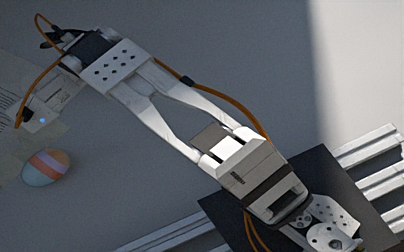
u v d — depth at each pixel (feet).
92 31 1.780
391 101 2.614
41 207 2.645
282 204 1.986
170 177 2.624
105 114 2.722
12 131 2.741
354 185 2.424
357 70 2.663
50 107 1.920
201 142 1.744
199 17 2.796
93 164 2.670
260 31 2.750
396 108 2.605
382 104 2.615
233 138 1.718
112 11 2.846
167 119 2.689
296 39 2.725
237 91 2.691
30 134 2.731
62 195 2.649
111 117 2.716
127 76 1.755
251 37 2.747
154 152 2.658
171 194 2.605
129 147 2.674
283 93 2.669
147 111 1.759
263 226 2.418
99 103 2.738
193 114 2.683
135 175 2.640
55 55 2.818
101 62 1.746
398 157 2.552
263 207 1.936
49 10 2.880
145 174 2.637
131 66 1.743
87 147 2.692
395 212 2.401
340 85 2.653
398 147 2.562
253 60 2.719
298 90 2.666
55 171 2.552
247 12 2.780
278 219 2.104
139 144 2.673
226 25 2.773
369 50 2.680
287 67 2.696
